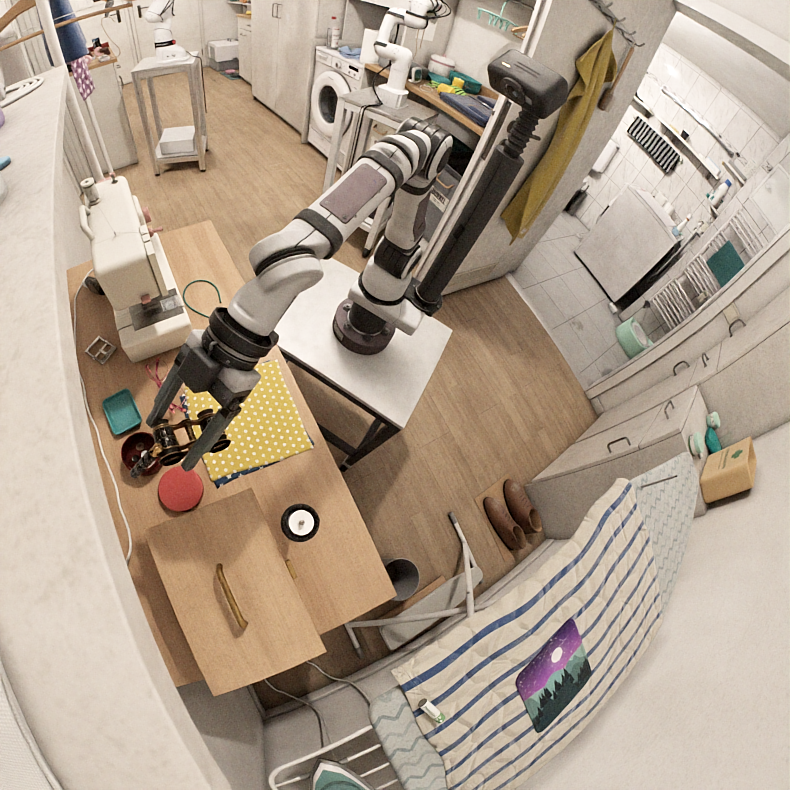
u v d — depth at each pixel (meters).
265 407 0.642
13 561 0.089
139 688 0.075
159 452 0.366
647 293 1.406
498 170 0.378
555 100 0.212
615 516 0.383
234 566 0.437
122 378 0.669
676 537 0.343
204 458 0.604
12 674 0.073
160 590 0.512
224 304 0.740
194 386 0.318
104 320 0.727
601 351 1.595
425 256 1.322
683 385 0.670
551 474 1.111
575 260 1.945
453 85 1.217
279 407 0.642
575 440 1.362
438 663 0.329
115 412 0.636
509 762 0.232
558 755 0.220
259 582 0.428
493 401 1.454
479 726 0.277
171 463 0.397
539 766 0.207
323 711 0.840
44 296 0.132
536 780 0.198
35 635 0.080
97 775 0.059
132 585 0.101
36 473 0.101
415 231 0.505
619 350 1.607
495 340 1.596
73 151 1.801
